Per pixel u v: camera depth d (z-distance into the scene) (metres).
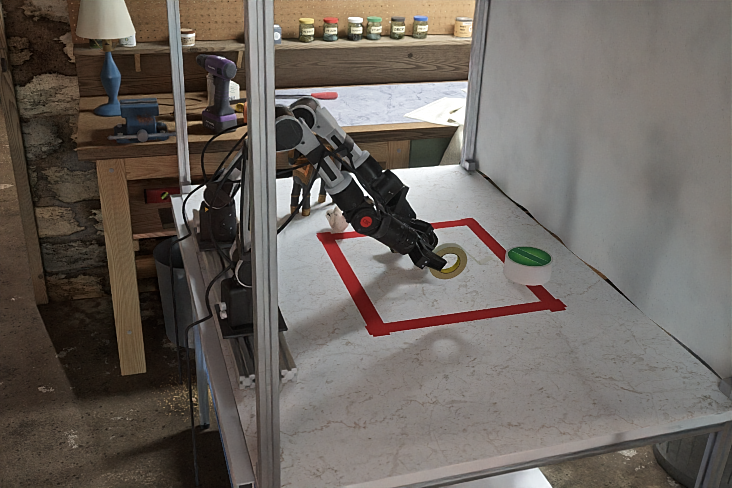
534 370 1.556
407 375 1.525
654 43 1.650
